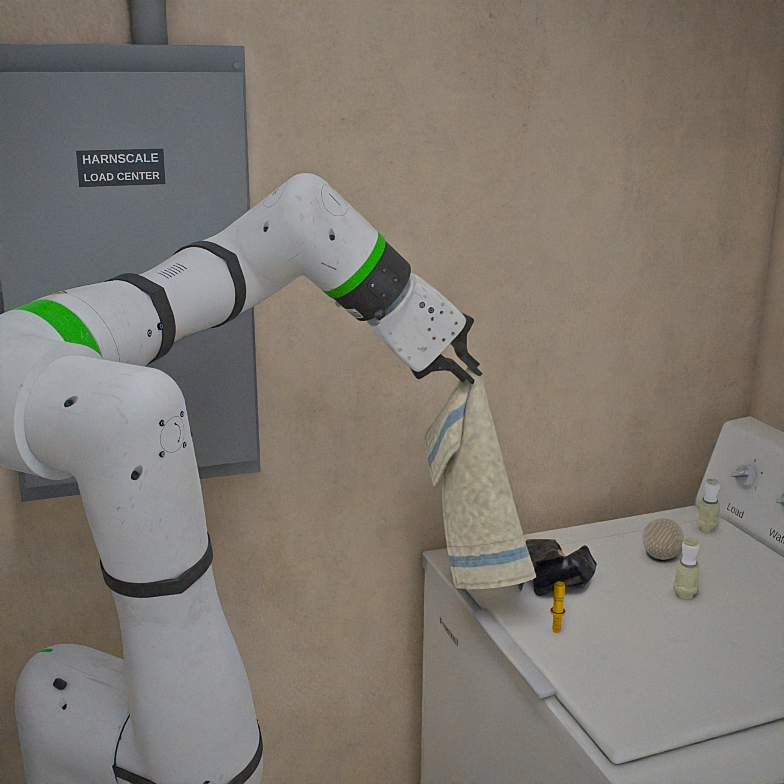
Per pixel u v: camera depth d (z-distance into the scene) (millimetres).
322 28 1469
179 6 1388
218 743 911
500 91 1601
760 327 1950
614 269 1785
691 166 1775
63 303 937
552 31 1600
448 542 1373
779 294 1888
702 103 1743
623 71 1668
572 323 1789
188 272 1095
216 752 913
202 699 886
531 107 1629
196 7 1397
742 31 1726
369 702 1893
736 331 1931
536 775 1288
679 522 1747
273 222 1119
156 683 873
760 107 1789
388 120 1550
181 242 1374
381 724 1920
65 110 1267
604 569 1535
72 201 1306
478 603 1450
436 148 1592
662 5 1655
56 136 1273
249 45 1439
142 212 1343
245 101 1382
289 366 1619
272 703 1814
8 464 821
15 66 1263
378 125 1546
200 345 1430
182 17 1394
